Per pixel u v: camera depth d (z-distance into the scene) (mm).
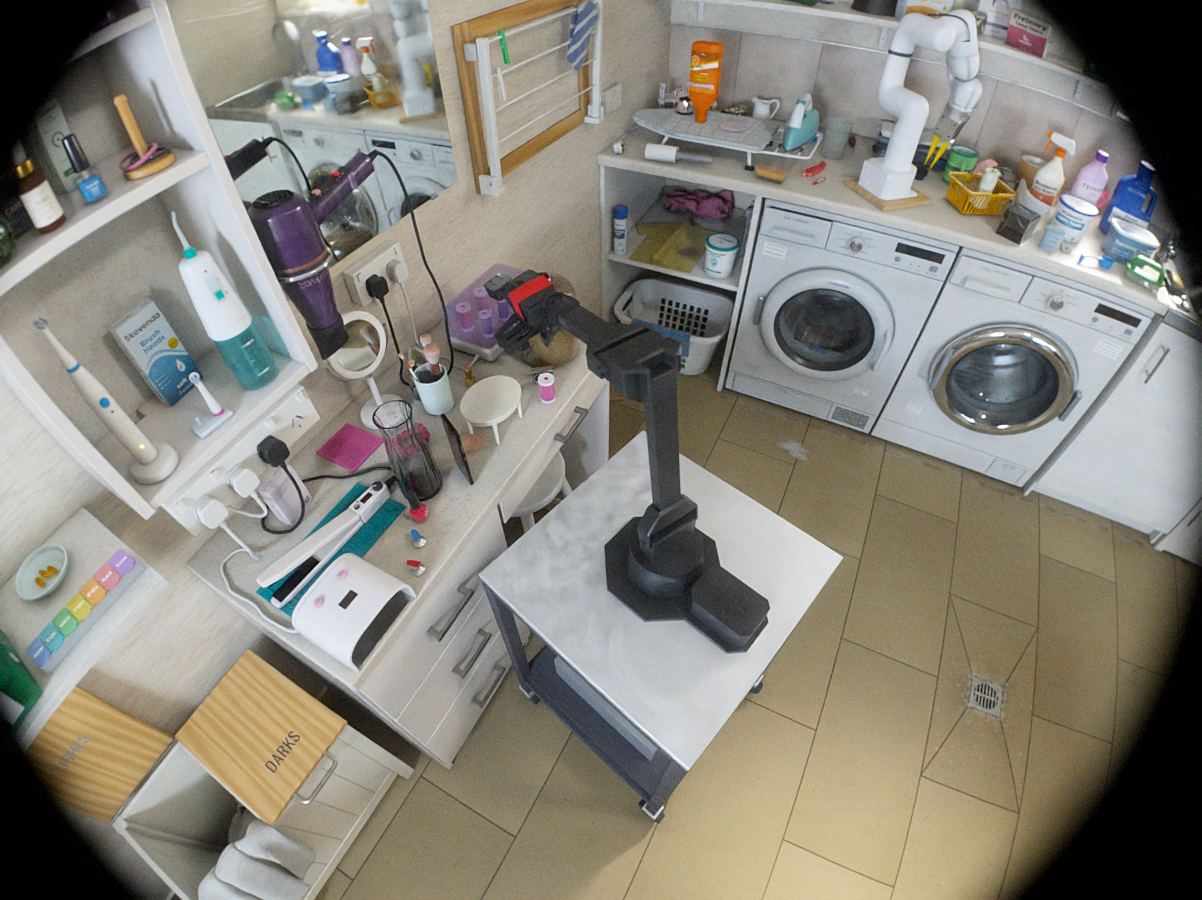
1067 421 1672
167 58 504
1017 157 1710
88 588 639
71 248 630
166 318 787
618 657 880
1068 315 1459
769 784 1376
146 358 729
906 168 1512
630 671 865
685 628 907
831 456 2089
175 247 761
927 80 1700
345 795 1144
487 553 1124
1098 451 1642
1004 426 1768
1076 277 1355
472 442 1133
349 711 1536
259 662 1100
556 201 1721
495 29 1181
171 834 1016
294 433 882
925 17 1265
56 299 634
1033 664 1521
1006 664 1531
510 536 1908
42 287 612
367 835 1322
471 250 1427
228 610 1095
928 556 1790
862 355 1881
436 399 1148
